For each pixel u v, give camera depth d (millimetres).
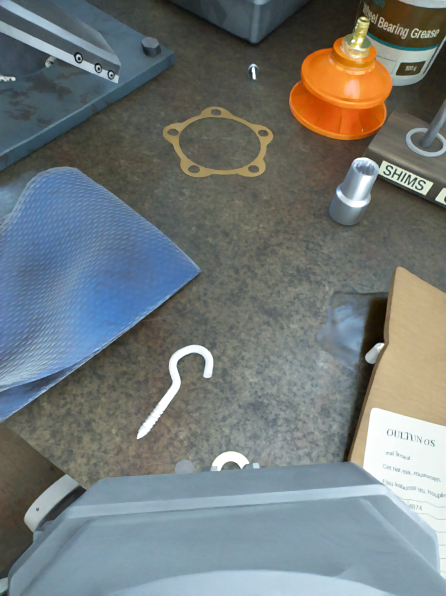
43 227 226
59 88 299
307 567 59
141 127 305
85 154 283
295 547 66
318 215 279
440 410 206
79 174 250
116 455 184
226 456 186
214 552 65
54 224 224
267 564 60
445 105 267
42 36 127
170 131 307
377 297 248
